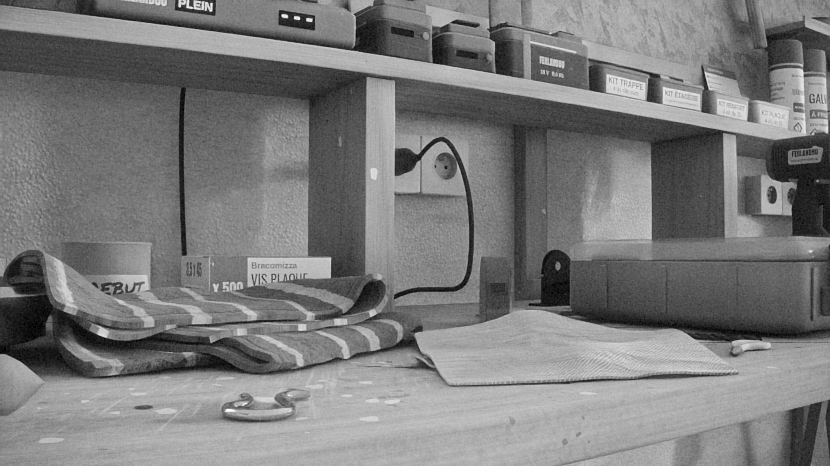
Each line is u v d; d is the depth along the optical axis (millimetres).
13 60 706
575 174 1247
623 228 1307
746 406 404
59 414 298
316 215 911
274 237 964
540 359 425
